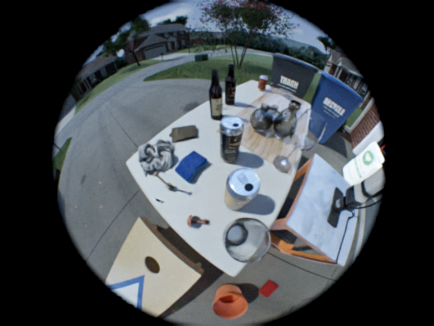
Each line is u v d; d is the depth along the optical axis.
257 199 0.326
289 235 0.632
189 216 0.281
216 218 0.300
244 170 0.208
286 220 0.349
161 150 0.413
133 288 0.401
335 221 0.288
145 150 0.382
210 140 0.456
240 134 0.286
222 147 0.336
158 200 0.316
